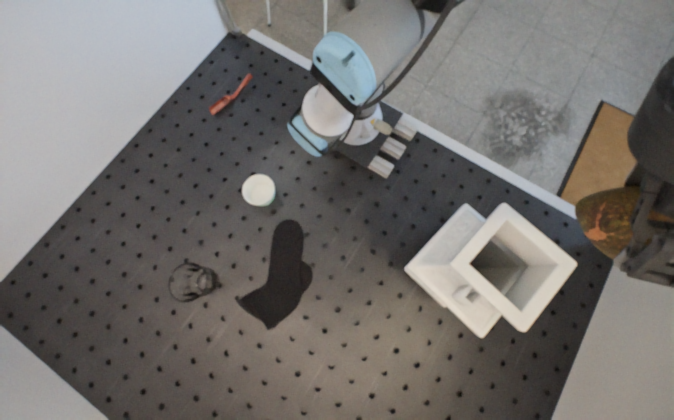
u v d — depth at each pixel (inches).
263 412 23.08
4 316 25.03
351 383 23.64
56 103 22.03
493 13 75.56
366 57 10.60
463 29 74.32
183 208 27.44
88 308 25.17
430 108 68.43
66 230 26.95
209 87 30.85
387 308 25.05
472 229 18.34
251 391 23.47
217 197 27.70
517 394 23.32
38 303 25.29
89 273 25.93
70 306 25.22
